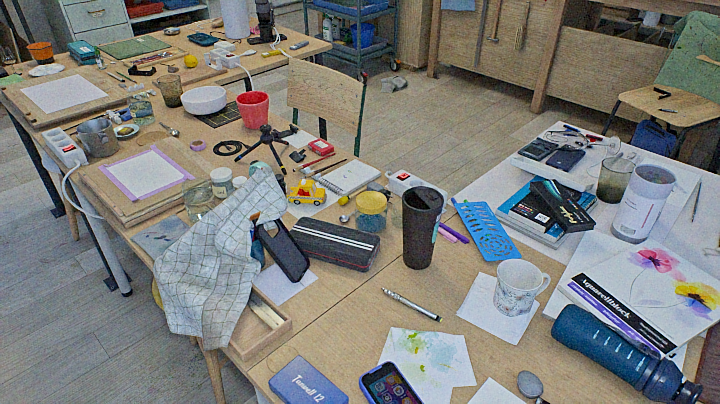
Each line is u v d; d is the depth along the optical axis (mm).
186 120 1589
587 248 1052
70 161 1341
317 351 848
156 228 1117
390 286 975
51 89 1734
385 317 909
